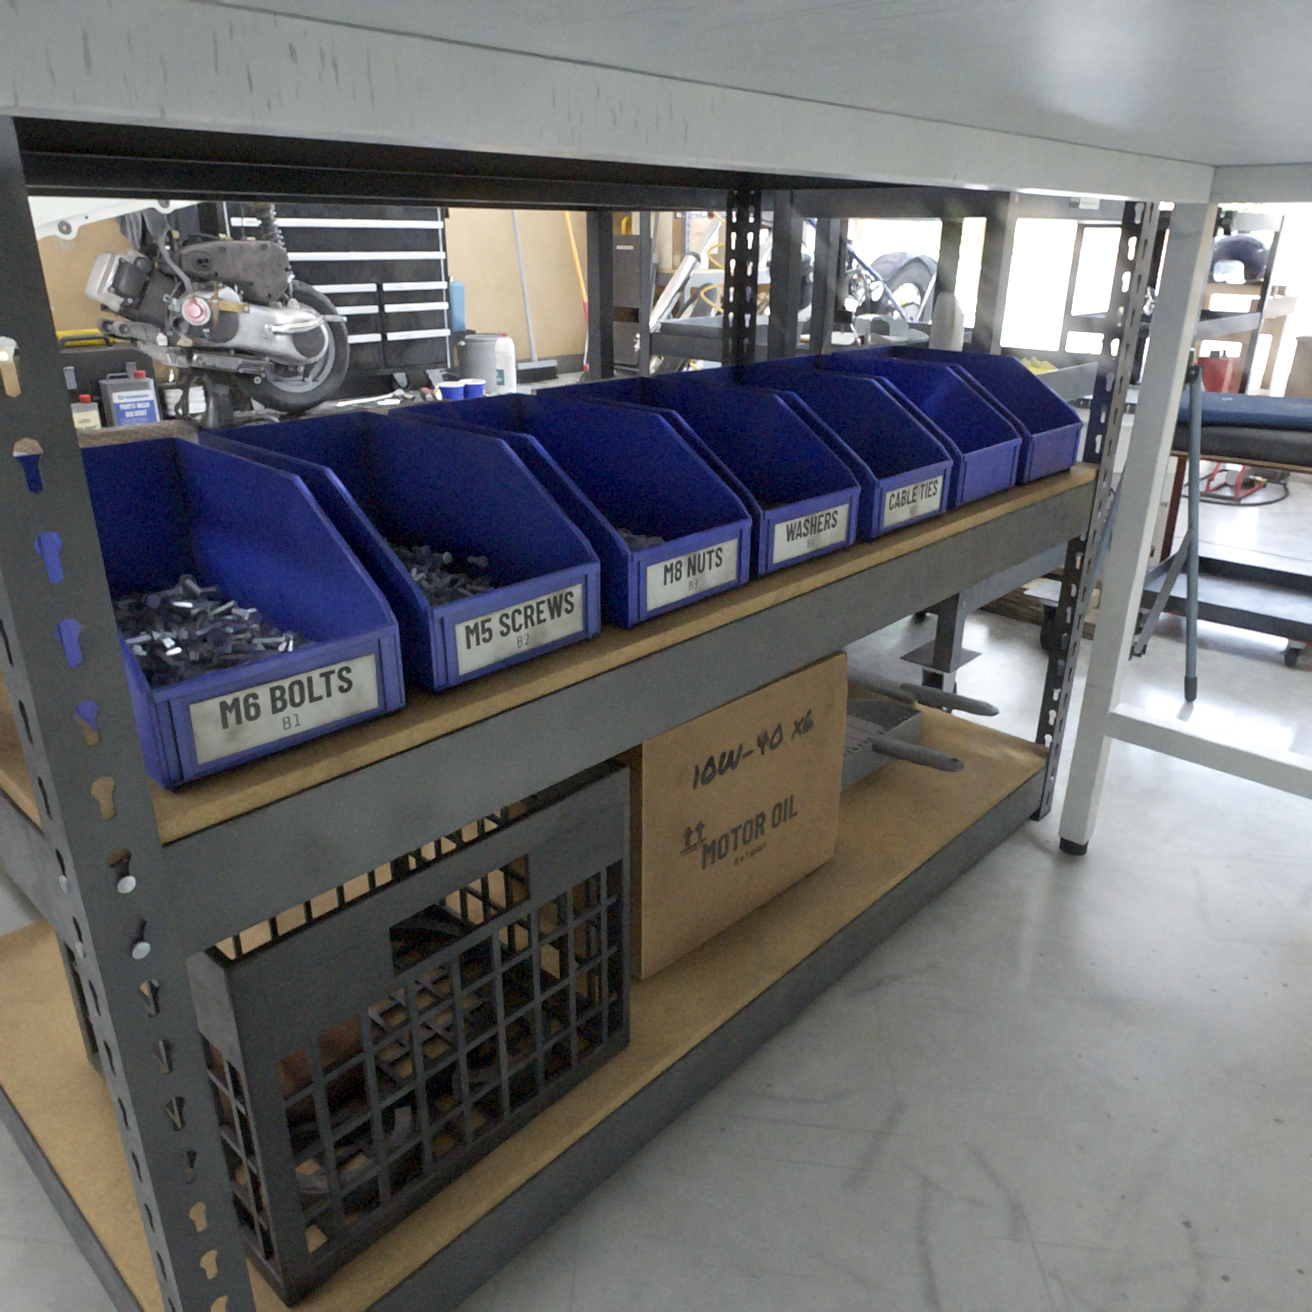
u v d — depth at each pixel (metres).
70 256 3.978
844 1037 1.065
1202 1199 0.891
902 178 0.651
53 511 0.423
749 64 0.450
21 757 0.557
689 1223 0.864
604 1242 0.847
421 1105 0.733
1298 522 3.011
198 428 3.169
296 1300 0.689
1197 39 0.381
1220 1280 0.822
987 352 1.438
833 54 0.422
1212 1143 0.946
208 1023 0.632
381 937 0.662
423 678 0.633
